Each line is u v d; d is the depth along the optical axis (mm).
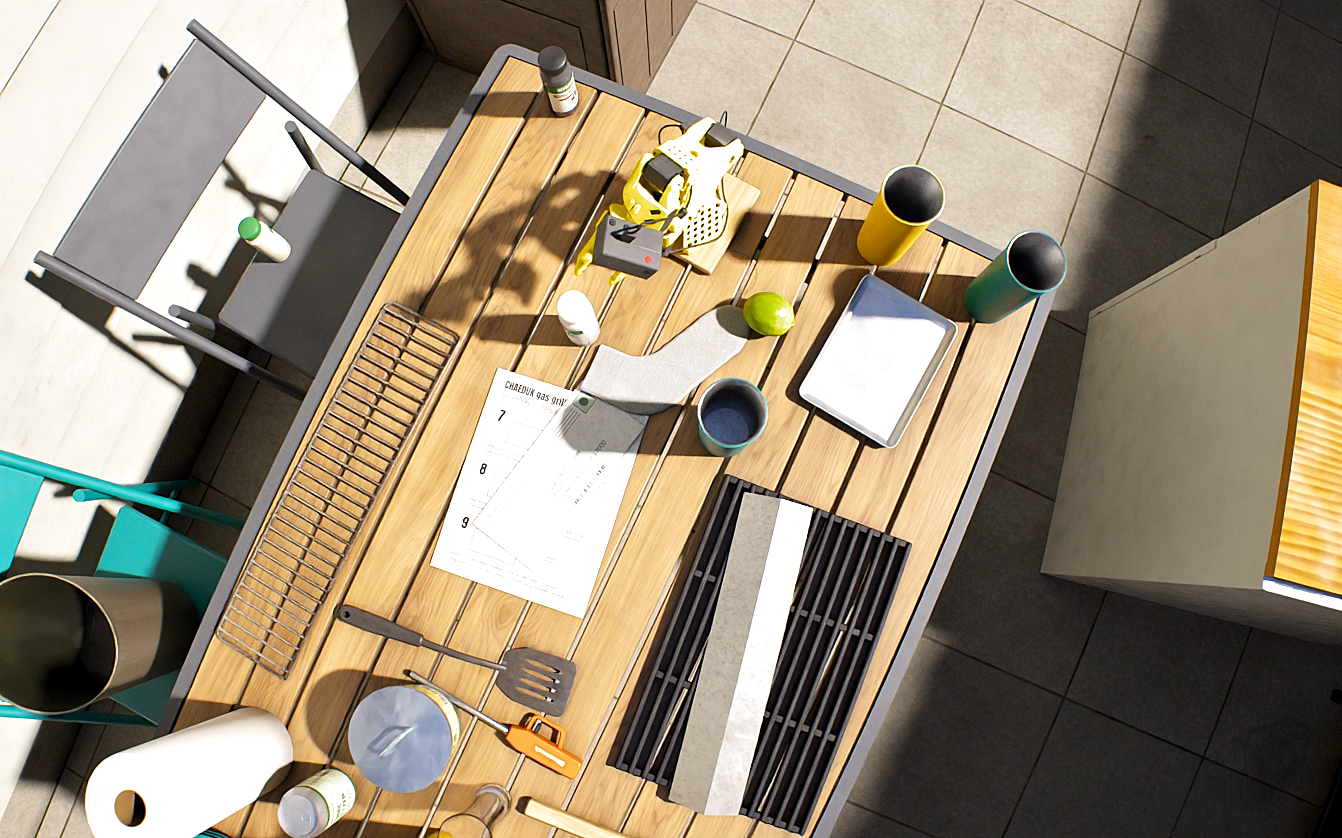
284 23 1457
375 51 1800
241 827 1024
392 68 1902
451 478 1085
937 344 1105
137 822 767
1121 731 1716
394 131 1929
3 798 1525
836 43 1957
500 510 1075
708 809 982
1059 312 1856
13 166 1038
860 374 1099
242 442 1820
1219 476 1186
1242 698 1722
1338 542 1003
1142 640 1745
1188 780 1697
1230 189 1903
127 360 1458
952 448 1088
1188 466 1283
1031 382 1832
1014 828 1688
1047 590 1764
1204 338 1323
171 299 1510
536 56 1174
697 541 1073
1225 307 1276
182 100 1136
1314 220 1075
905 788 1705
